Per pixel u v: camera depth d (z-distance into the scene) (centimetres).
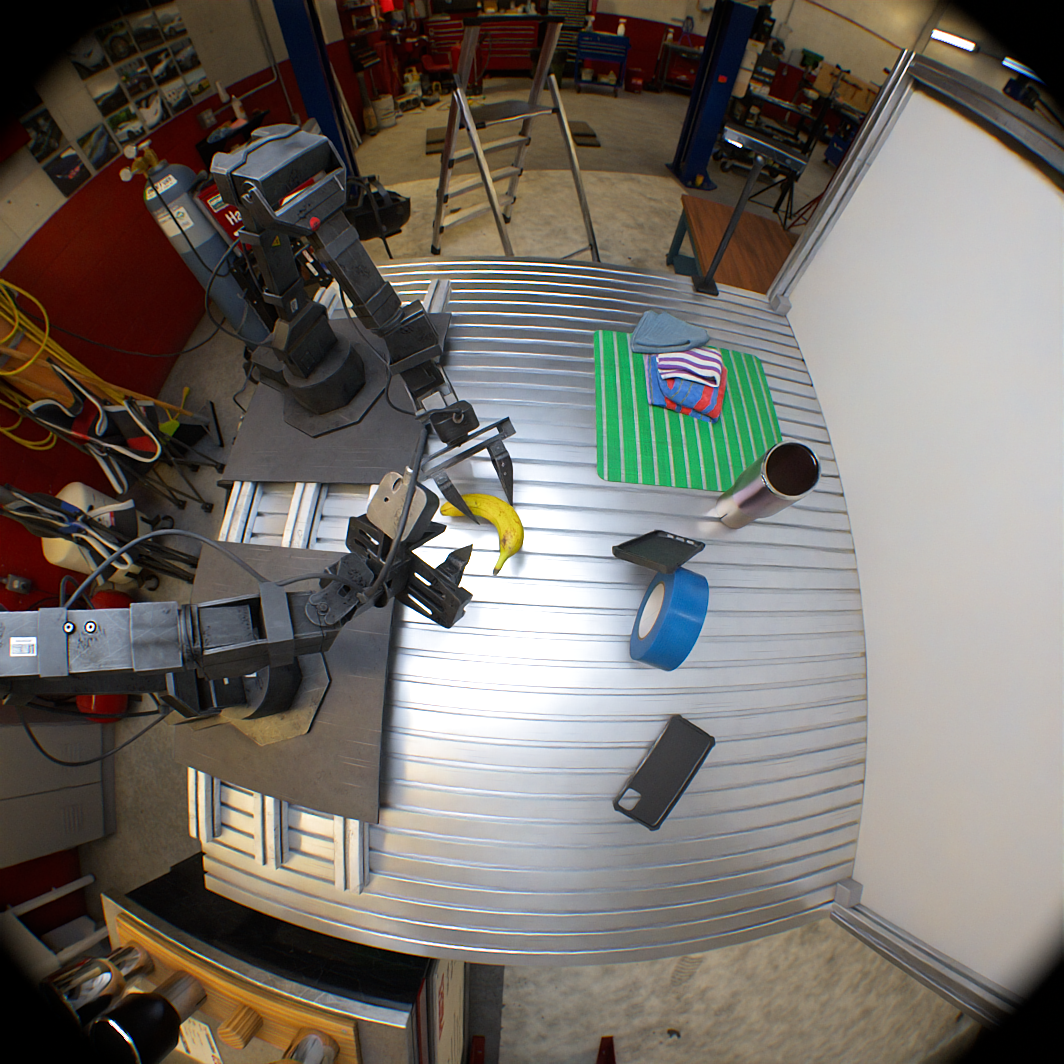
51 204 56.7
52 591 101.8
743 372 70.7
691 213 150.0
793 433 66.8
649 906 41.9
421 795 46.4
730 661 54.5
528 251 196.4
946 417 38.1
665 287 78.4
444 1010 43.4
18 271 56.0
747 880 42.1
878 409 52.7
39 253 62.4
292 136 20.6
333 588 27.9
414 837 44.3
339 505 59.2
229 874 38.7
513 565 57.1
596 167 245.0
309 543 55.4
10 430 74.0
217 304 121.2
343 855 39.4
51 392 75.5
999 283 24.0
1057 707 18.0
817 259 62.7
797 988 80.6
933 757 34.4
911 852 31.6
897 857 33.6
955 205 26.2
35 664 11.0
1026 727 21.4
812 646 54.1
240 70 111.8
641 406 66.4
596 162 249.2
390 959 39.6
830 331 63.3
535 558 57.7
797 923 38.5
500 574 56.6
